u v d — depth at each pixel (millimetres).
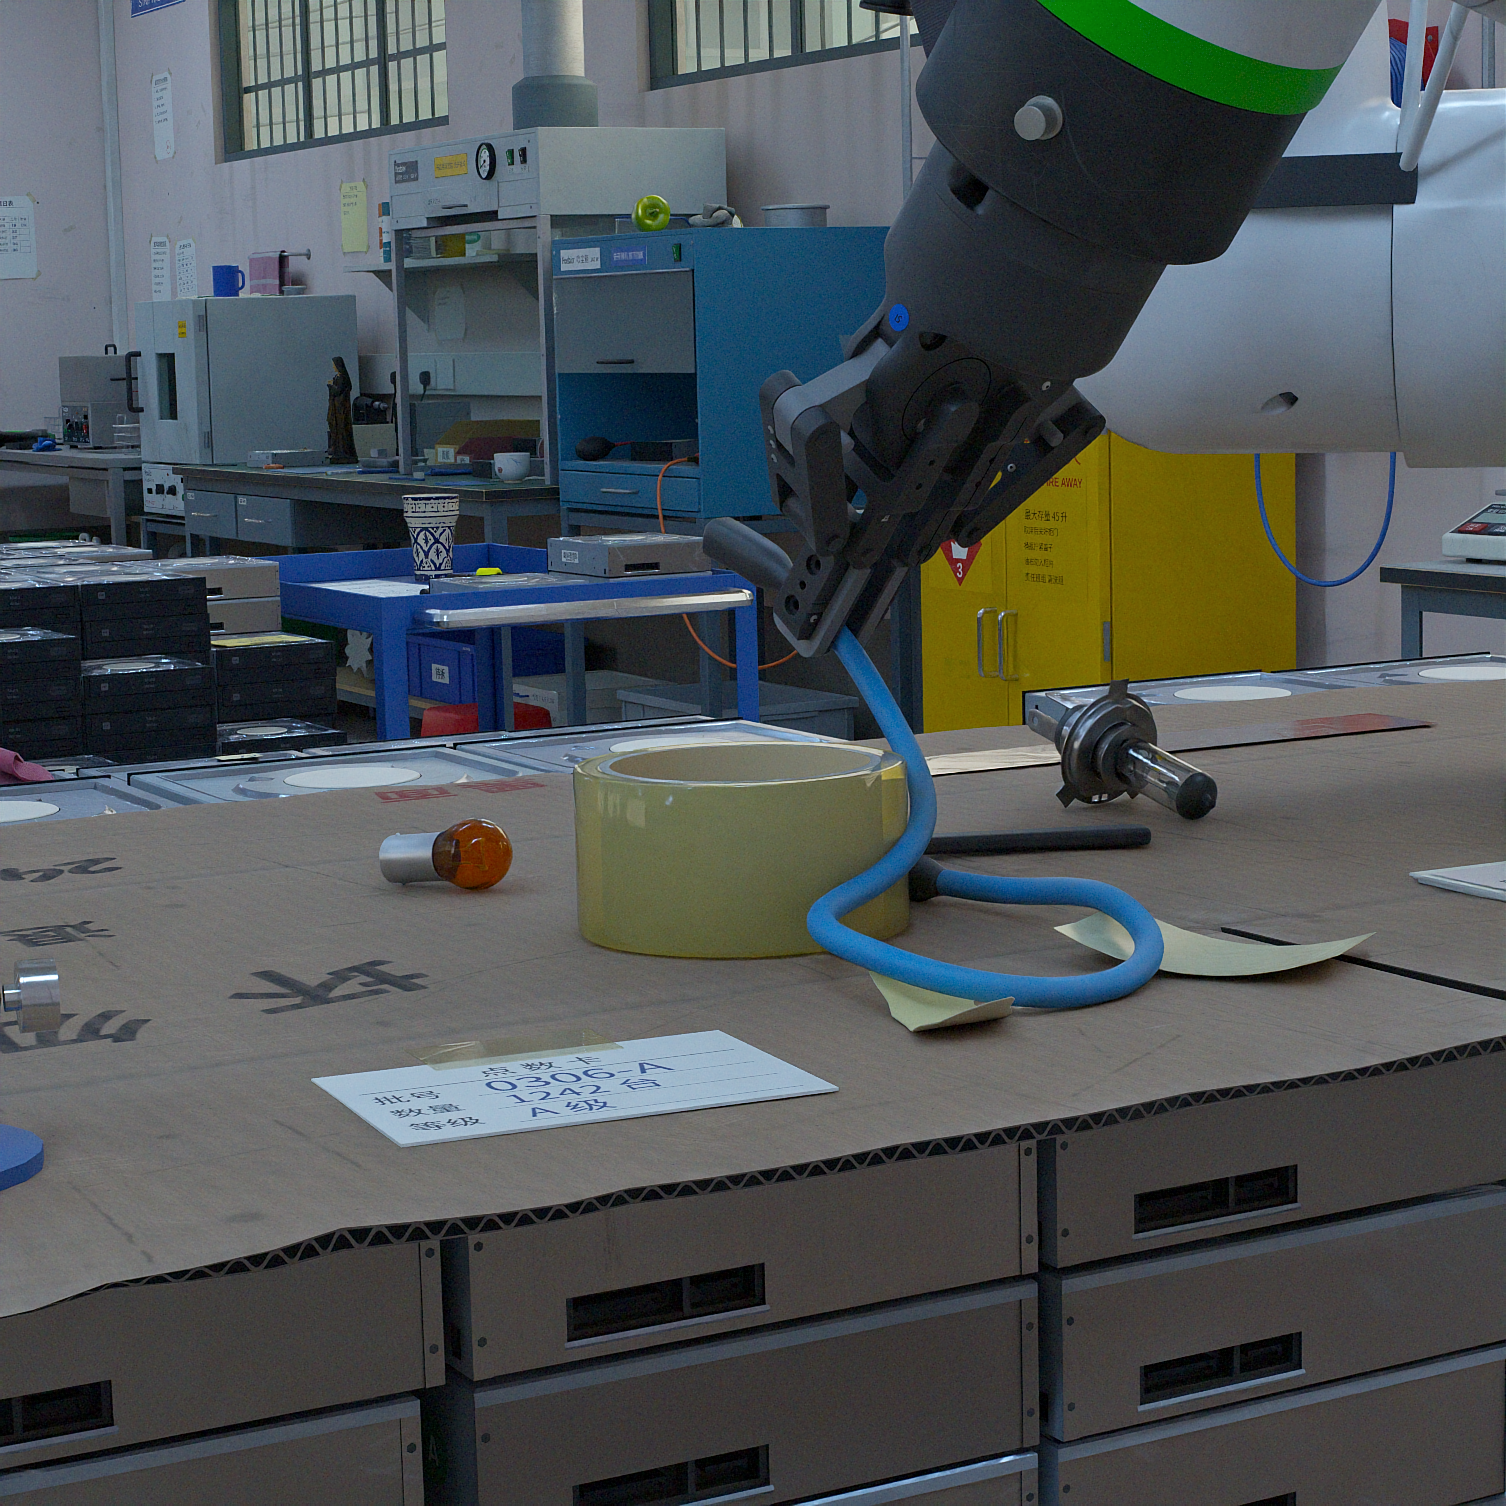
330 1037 808
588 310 7334
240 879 1049
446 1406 696
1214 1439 783
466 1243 679
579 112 7767
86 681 3414
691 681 8157
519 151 7416
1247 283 1124
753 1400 717
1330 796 1162
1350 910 944
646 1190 667
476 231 7760
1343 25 843
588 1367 696
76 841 1139
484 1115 720
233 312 9416
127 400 9799
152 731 3457
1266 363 1133
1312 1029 790
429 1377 679
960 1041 788
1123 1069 755
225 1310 655
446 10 9140
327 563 4555
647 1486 713
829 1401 727
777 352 6800
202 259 11118
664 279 7419
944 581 6110
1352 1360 799
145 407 9805
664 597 3843
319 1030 817
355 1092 745
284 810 1199
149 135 11502
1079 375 915
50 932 964
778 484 949
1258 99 846
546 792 1225
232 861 1084
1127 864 1032
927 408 931
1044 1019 810
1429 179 1105
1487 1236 817
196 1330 652
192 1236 633
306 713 3722
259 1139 706
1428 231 1100
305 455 8950
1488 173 1100
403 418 8194
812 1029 804
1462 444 1137
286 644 3702
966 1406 745
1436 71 1074
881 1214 729
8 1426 640
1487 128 1111
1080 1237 756
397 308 8155
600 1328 699
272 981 881
